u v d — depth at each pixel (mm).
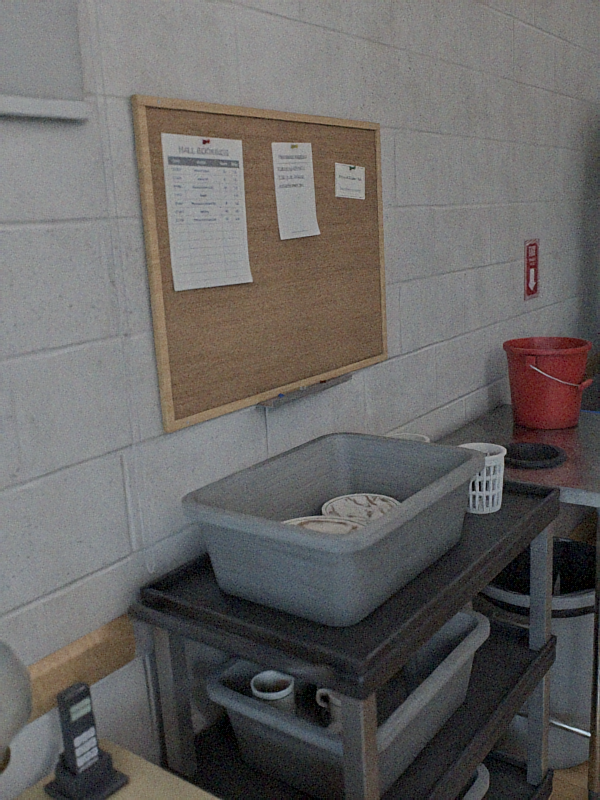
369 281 1982
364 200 1930
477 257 2509
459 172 2355
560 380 2369
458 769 1455
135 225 1371
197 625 1334
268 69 1616
